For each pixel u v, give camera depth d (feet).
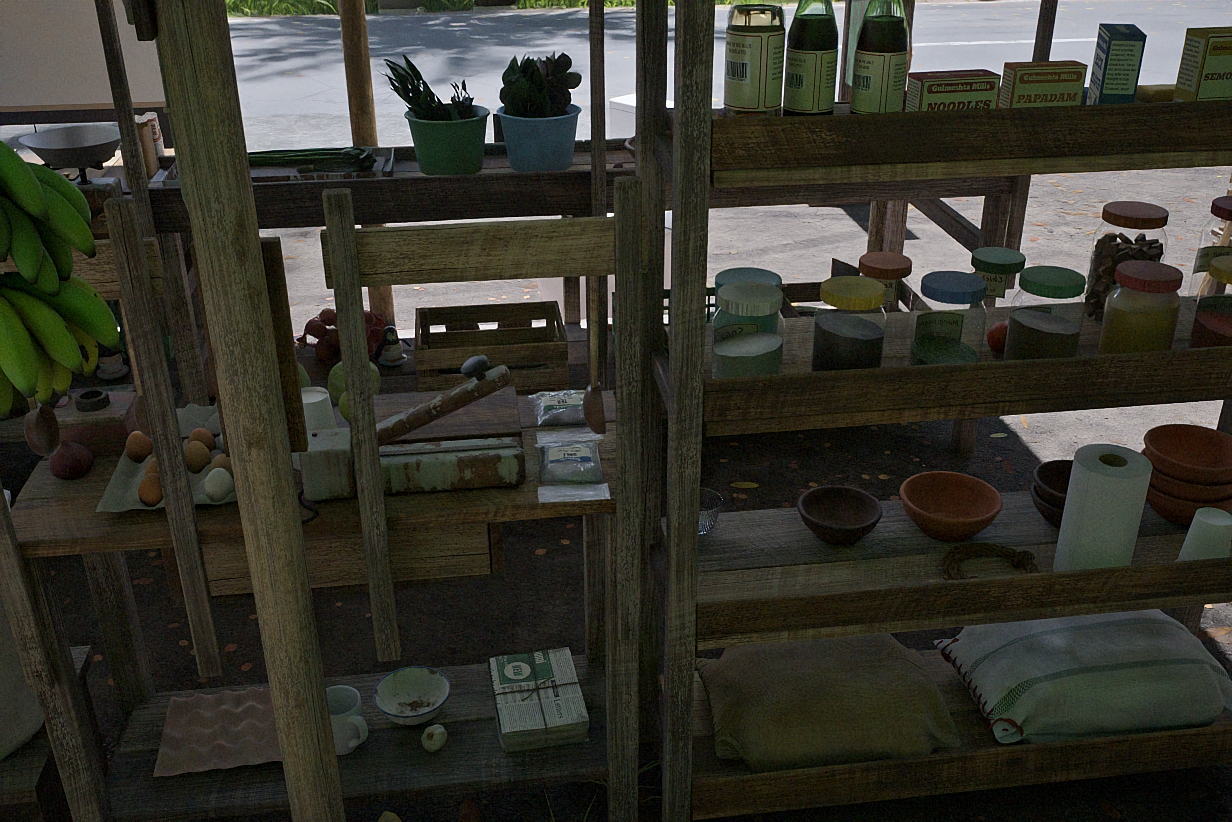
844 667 7.349
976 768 7.138
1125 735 7.219
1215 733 7.278
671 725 6.667
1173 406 12.761
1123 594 6.683
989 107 5.575
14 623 5.724
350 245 5.117
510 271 5.353
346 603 9.642
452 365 11.202
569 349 12.577
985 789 7.764
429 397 6.551
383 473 5.898
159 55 4.486
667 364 6.662
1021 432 12.244
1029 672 7.341
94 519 5.813
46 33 12.780
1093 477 6.517
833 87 5.490
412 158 10.656
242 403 4.988
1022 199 10.470
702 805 6.973
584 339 12.810
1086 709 7.209
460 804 7.671
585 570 7.465
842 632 6.538
